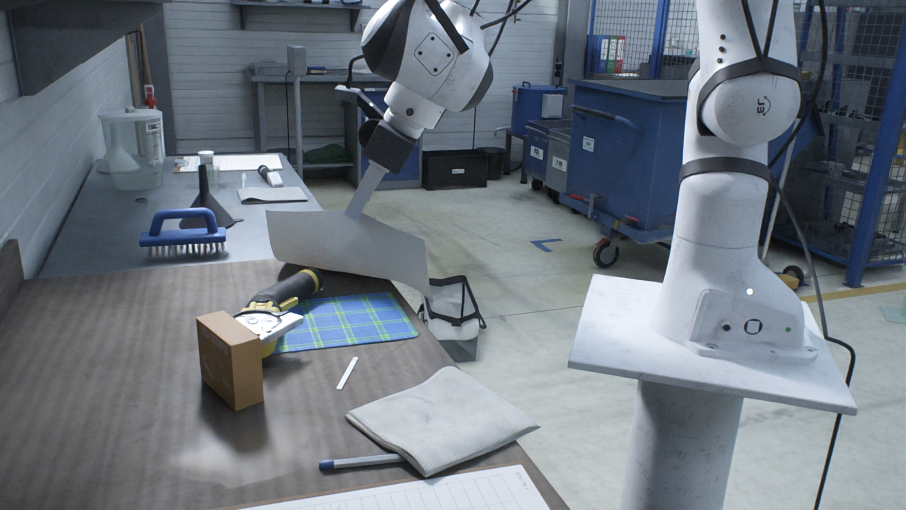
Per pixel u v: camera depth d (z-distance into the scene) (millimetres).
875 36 4772
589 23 6209
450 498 647
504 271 3823
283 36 5353
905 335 3194
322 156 5377
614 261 3921
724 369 890
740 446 2313
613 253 3912
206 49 5194
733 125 803
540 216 4899
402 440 719
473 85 924
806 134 3613
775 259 4168
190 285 1130
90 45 1317
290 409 790
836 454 2287
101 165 2028
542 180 5323
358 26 5523
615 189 3664
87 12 1298
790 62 803
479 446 719
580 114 3861
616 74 5971
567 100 6140
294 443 729
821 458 2263
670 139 3326
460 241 4302
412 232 4446
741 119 794
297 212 1121
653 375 873
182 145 5350
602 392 2618
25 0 930
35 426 743
